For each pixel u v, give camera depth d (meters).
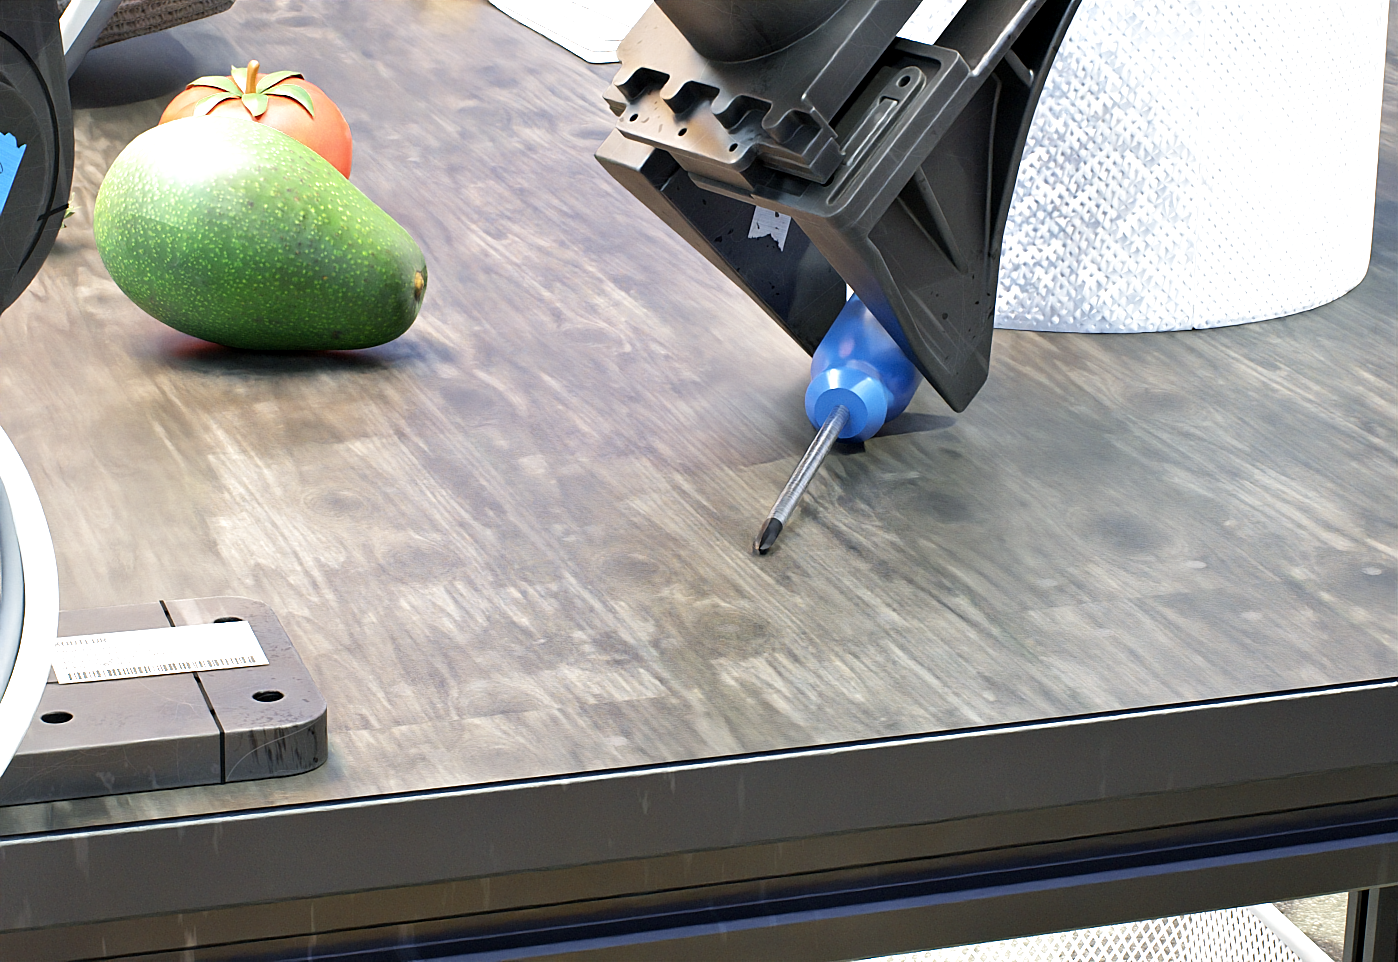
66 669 0.662
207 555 0.755
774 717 0.673
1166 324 0.930
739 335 0.921
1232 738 0.689
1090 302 0.925
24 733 0.580
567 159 1.108
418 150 1.117
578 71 1.235
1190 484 0.810
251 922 0.647
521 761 0.651
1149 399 0.873
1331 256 0.955
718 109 0.800
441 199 1.056
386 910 0.654
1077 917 0.703
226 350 0.902
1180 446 0.837
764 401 0.866
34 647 0.590
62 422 0.842
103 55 1.254
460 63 1.246
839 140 0.799
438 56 1.257
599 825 0.651
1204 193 0.920
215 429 0.839
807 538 0.771
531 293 0.957
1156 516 0.788
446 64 1.244
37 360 0.891
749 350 0.908
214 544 0.761
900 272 0.818
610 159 0.857
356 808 0.635
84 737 0.631
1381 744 0.701
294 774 0.643
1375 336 0.930
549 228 1.025
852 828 0.668
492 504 0.789
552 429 0.842
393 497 0.793
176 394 0.865
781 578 0.746
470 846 0.644
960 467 0.819
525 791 0.644
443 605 0.728
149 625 0.686
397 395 0.867
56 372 0.882
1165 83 0.907
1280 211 0.934
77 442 0.828
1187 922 2.177
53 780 0.628
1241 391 0.880
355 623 0.717
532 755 0.653
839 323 0.848
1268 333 0.931
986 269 0.835
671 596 0.735
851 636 0.714
